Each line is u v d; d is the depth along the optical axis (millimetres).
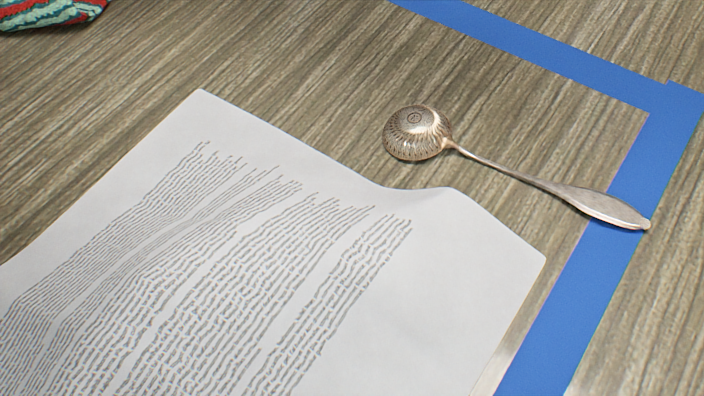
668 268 530
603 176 584
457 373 474
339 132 608
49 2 661
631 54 676
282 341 458
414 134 608
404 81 648
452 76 653
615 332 497
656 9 719
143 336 438
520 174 578
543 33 693
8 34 677
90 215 546
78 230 536
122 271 471
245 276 464
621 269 529
